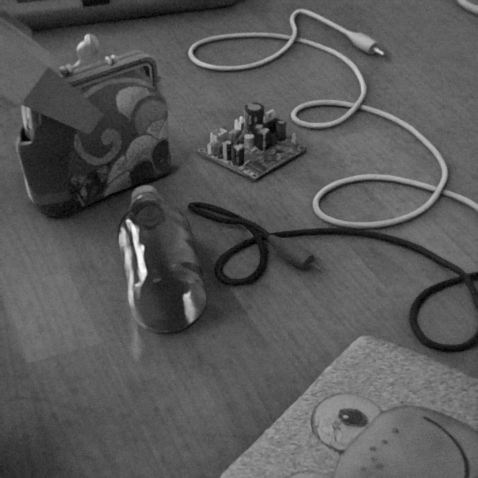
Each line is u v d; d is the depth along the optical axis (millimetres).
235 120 688
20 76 526
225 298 555
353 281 566
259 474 416
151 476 455
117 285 564
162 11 844
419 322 539
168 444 470
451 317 542
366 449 406
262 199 631
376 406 436
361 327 536
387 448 405
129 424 480
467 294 557
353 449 408
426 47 801
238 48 800
